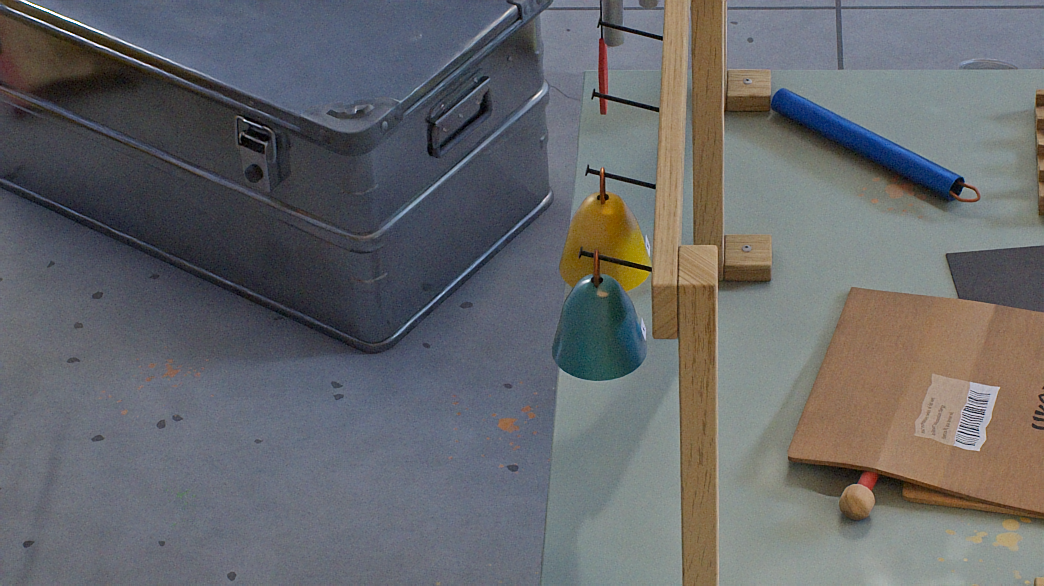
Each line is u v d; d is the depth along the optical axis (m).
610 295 1.704
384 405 3.299
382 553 3.104
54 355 3.399
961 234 2.197
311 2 3.357
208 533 3.142
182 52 3.285
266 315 3.440
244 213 3.371
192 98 3.301
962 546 1.926
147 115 3.378
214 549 3.122
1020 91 2.344
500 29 3.315
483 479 3.191
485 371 3.339
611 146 2.309
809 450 1.985
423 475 3.201
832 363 2.070
